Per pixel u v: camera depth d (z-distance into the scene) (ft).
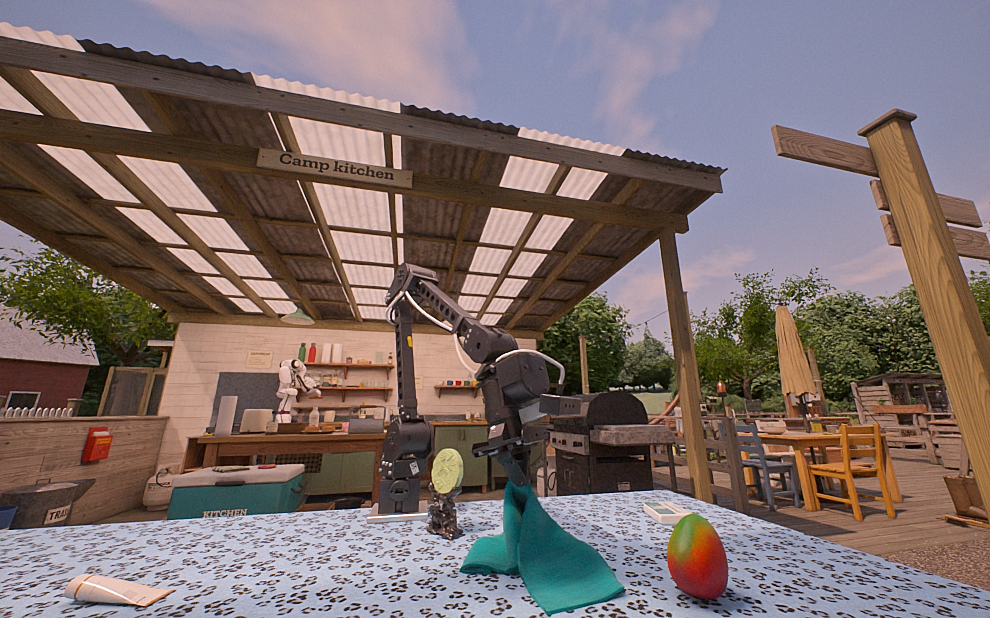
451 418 17.356
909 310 147.595
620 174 8.038
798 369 14.568
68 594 1.377
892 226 4.208
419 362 17.681
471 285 15.003
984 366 3.519
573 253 11.796
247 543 2.030
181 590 1.491
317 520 2.460
